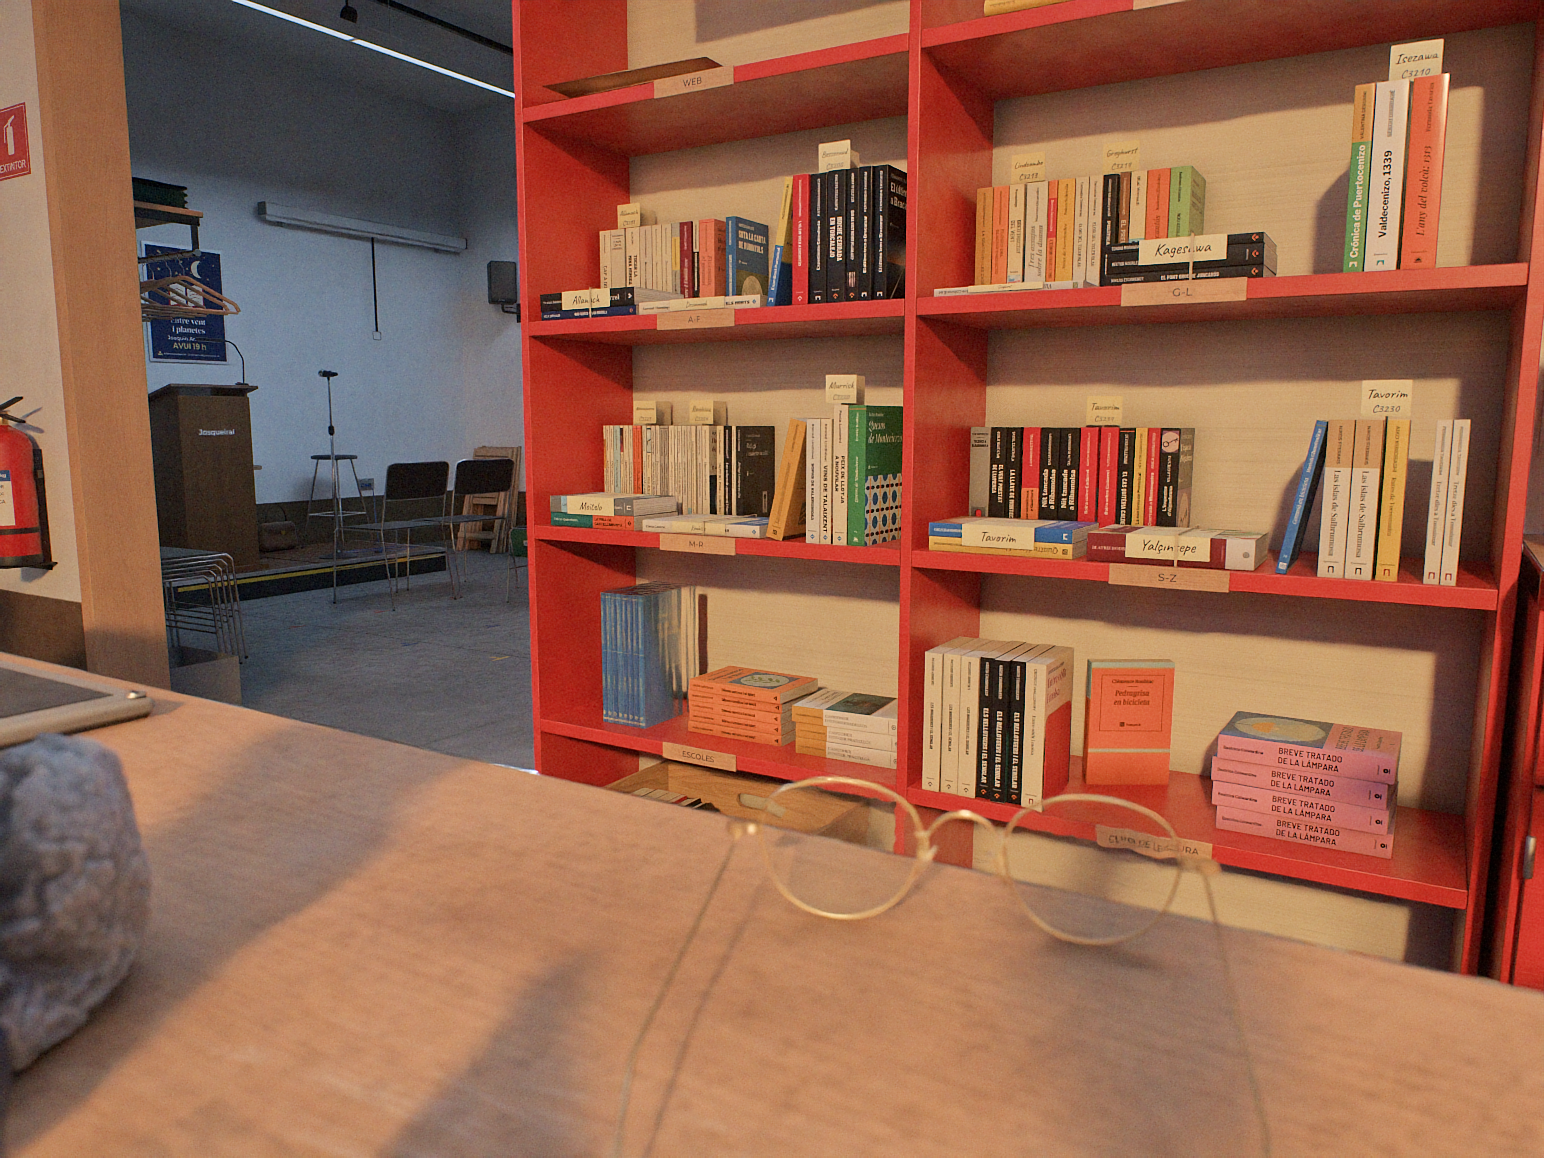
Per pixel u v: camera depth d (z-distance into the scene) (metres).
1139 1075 0.247
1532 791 1.133
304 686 4.354
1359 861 1.371
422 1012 0.274
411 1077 0.246
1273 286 1.312
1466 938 1.290
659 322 1.779
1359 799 1.380
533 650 2.020
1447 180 1.450
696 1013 0.274
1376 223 1.253
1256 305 1.401
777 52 1.937
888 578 1.952
